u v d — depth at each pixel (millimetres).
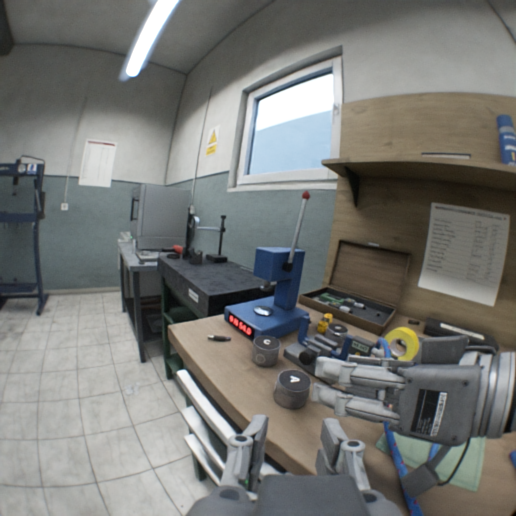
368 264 722
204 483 541
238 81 1434
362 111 706
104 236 2272
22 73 874
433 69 446
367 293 705
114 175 2206
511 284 323
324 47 819
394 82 596
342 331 427
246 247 1346
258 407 249
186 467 611
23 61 790
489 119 322
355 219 777
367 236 740
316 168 1008
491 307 374
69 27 854
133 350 1437
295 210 1050
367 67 671
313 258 972
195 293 743
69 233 1949
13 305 1305
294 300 543
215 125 1681
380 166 571
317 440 190
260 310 497
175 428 840
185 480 536
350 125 758
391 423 101
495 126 311
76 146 1777
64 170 1752
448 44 342
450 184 488
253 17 1286
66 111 1541
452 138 454
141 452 622
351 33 676
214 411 292
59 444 433
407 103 555
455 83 397
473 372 66
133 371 1205
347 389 205
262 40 1202
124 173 2288
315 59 923
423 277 575
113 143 2086
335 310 584
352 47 698
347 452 76
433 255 549
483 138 361
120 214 2368
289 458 168
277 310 521
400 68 556
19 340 943
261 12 1197
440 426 65
